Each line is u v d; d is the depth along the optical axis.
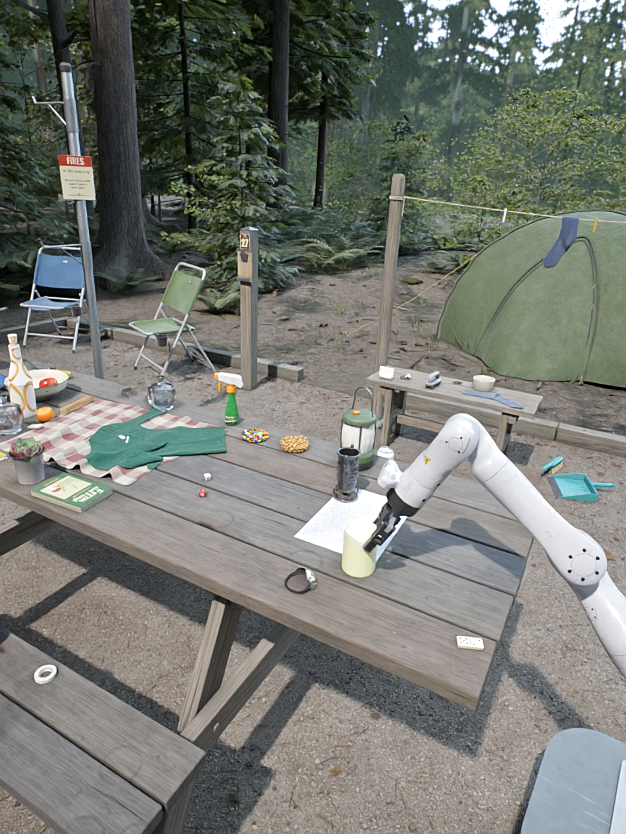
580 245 5.275
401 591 1.188
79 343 5.421
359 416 1.631
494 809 1.505
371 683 1.868
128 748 1.160
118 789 1.082
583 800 1.239
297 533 1.365
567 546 1.008
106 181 7.926
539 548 2.630
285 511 1.456
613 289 4.867
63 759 1.132
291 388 4.520
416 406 4.202
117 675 1.855
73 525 1.393
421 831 1.448
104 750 1.153
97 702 1.257
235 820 1.452
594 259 5.095
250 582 1.192
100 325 5.680
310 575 1.179
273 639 1.505
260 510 1.455
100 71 7.450
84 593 2.209
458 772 1.596
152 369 4.803
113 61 7.406
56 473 1.584
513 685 1.891
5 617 2.072
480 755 1.651
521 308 5.188
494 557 1.313
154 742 1.175
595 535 2.753
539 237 5.469
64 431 1.795
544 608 2.250
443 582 1.221
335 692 1.832
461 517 1.468
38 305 5.128
